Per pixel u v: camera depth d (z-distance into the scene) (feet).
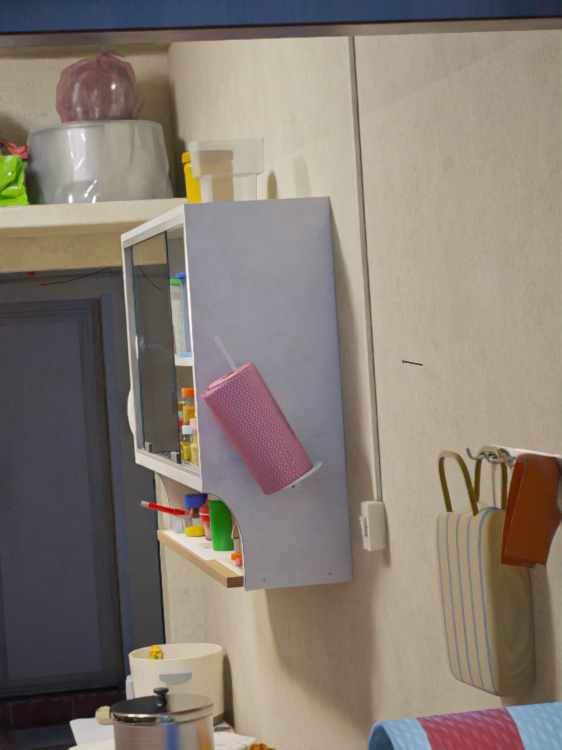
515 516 8.771
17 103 19.542
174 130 19.720
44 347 29.563
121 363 29.605
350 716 13.554
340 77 12.571
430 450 11.049
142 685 18.250
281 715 16.121
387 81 11.429
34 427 29.548
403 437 11.621
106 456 29.675
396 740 1.038
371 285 12.137
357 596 13.093
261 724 17.080
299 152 13.942
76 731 18.514
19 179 18.188
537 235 8.992
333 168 12.936
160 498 20.019
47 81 19.601
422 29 4.703
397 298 11.538
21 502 29.523
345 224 12.709
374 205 11.928
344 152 12.603
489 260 9.732
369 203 12.046
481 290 9.896
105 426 29.665
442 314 10.620
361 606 12.997
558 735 1.049
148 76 19.811
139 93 19.795
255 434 12.640
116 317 29.580
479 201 9.829
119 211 18.234
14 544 29.509
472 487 9.557
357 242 12.420
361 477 12.748
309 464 12.768
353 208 12.465
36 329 29.534
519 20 4.657
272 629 16.256
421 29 4.702
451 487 10.677
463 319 10.239
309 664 14.833
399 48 11.120
